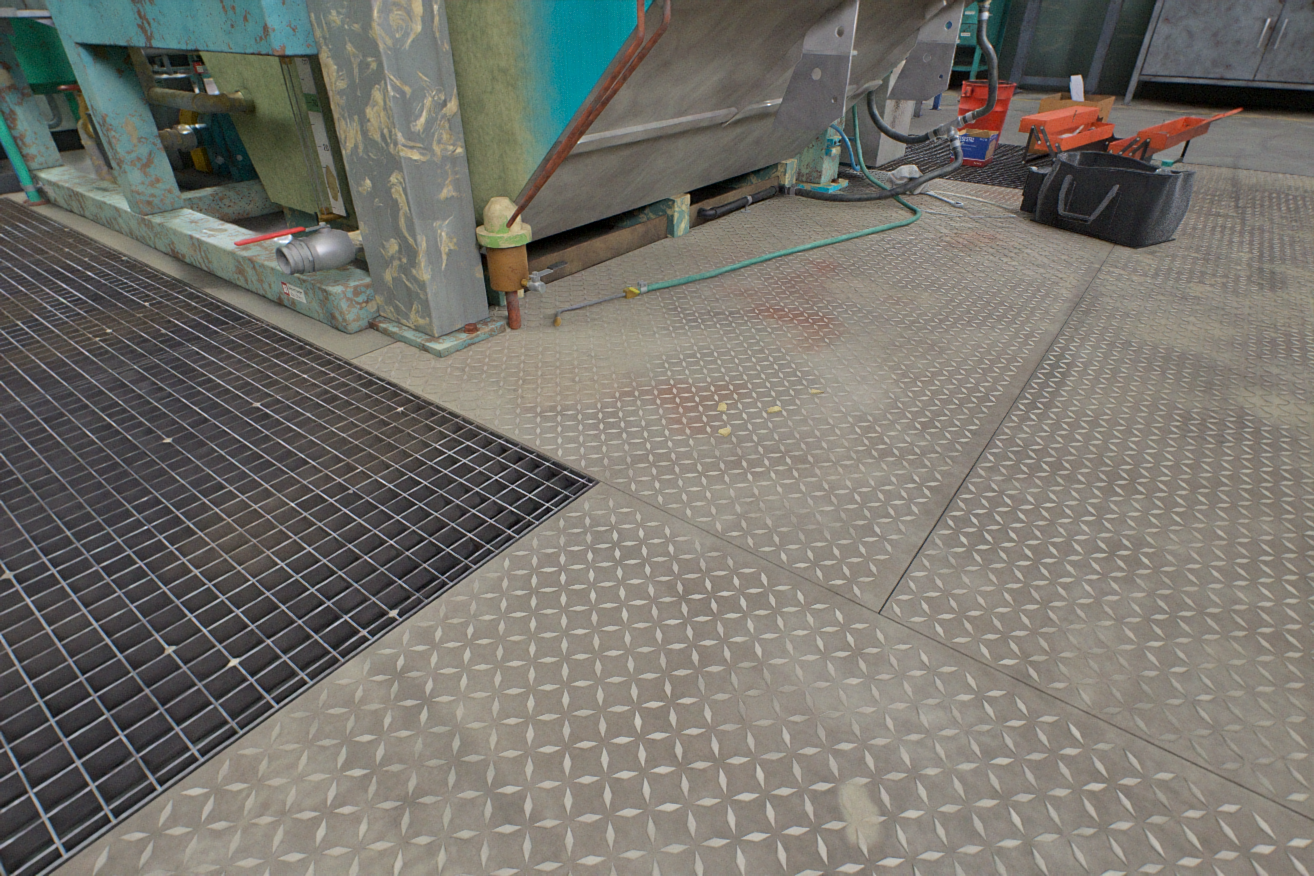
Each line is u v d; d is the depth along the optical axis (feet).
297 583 2.885
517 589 2.820
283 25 3.971
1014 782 2.117
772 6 4.165
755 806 2.056
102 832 1.982
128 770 2.173
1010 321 5.206
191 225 6.262
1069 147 8.971
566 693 2.386
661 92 4.449
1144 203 6.558
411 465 3.643
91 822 2.008
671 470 3.540
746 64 4.881
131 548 3.122
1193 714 2.318
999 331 5.030
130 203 6.601
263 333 5.101
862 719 2.306
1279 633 2.617
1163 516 3.220
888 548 3.022
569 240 6.958
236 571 2.909
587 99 3.926
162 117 8.634
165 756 2.260
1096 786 2.098
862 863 1.918
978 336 4.970
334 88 4.215
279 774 2.138
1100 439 3.793
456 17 4.220
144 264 6.346
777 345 4.835
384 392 4.240
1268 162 10.554
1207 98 17.271
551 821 2.011
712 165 6.757
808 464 3.586
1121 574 2.882
